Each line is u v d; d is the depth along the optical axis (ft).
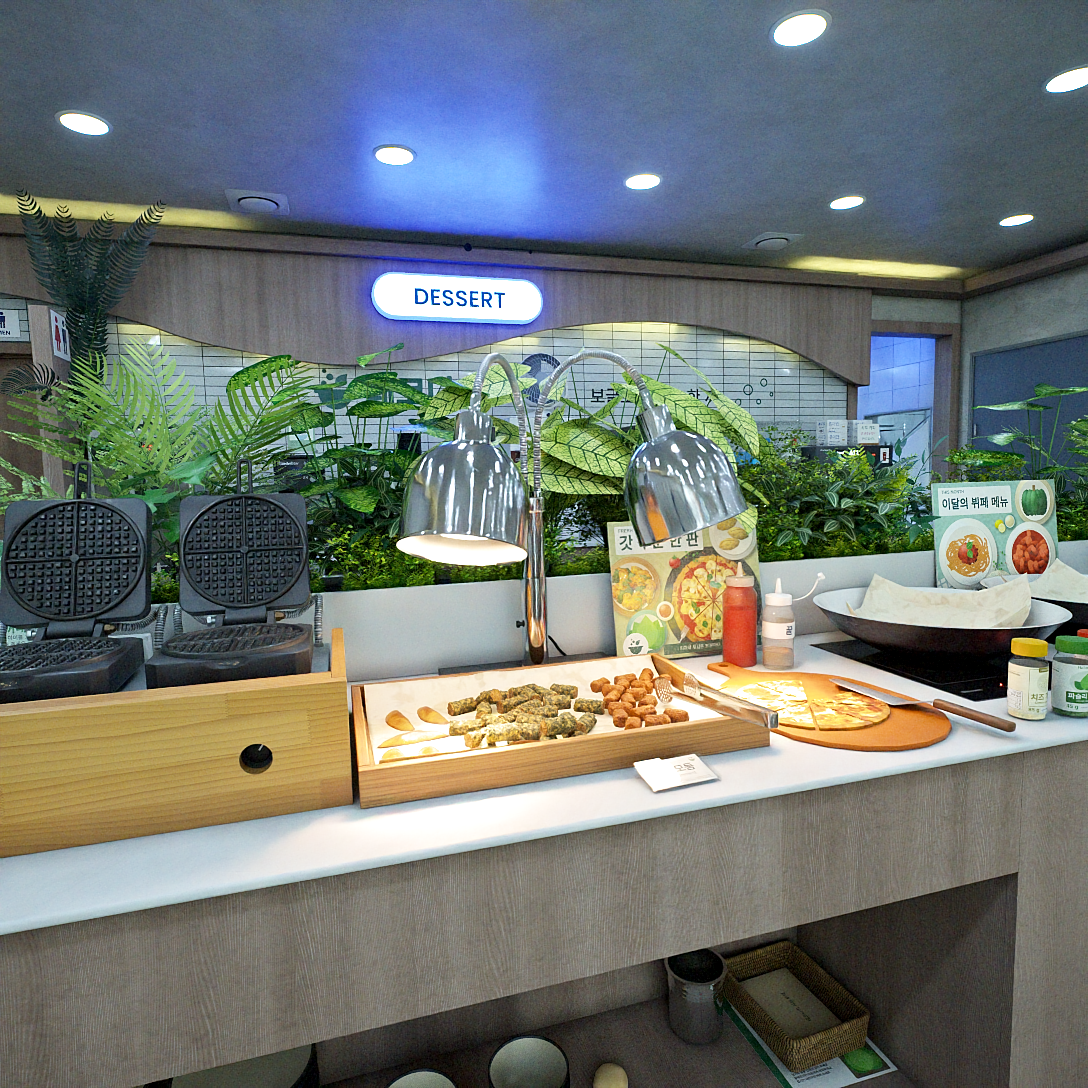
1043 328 16.274
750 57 8.196
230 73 8.244
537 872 2.704
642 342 15.869
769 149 10.560
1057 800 3.484
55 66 8.018
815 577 5.580
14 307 12.395
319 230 13.465
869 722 3.499
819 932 4.960
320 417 5.146
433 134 9.830
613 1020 4.721
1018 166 11.395
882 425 28.690
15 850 2.526
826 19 7.508
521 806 2.809
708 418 5.176
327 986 2.506
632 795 2.880
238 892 2.389
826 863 3.103
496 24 7.479
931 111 9.554
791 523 5.417
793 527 5.262
